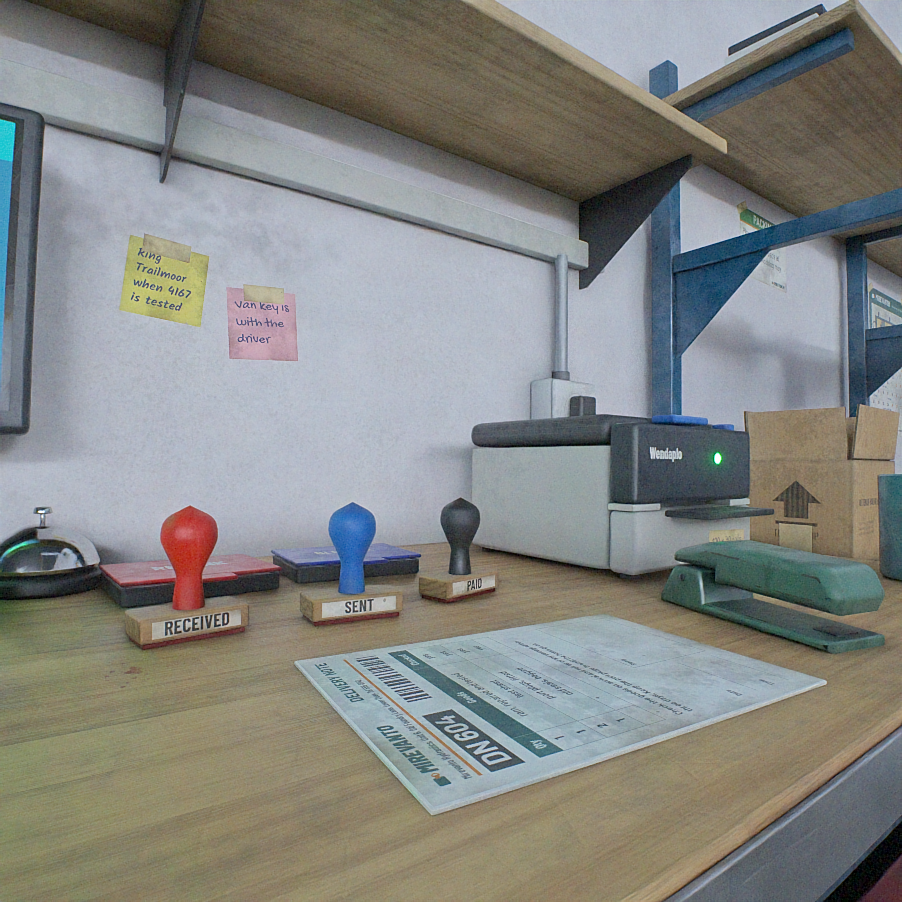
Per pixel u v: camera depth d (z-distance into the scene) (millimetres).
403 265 755
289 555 533
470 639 339
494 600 447
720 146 775
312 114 685
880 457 909
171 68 560
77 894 133
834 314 1516
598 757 202
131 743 210
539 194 897
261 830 161
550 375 905
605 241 902
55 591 428
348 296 710
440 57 605
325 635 350
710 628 372
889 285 1761
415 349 764
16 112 449
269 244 654
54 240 535
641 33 1056
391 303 744
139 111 559
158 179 588
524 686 267
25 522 520
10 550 423
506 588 490
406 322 757
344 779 189
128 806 170
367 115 711
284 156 644
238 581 454
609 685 269
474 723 228
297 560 507
